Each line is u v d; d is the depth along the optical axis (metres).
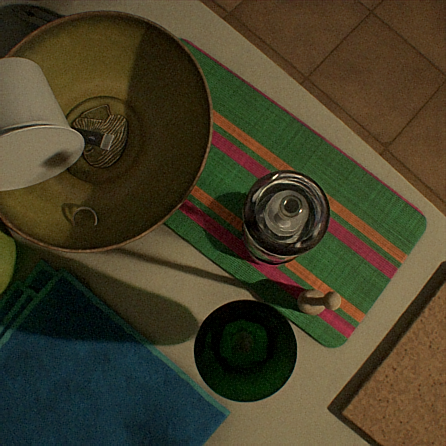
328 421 0.467
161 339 0.479
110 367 0.468
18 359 0.470
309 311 0.452
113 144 0.484
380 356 0.473
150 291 0.485
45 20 0.513
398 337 0.470
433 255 0.484
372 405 0.459
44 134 0.403
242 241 0.471
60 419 0.462
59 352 0.469
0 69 0.411
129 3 0.522
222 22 0.517
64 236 0.456
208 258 0.488
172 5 0.520
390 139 1.389
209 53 0.513
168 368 0.471
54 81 0.491
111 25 0.472
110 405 0.463
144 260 0.489
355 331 0.477
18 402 0.465
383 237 0.485
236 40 0.514
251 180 0.494
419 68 1.413
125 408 0.463
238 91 0.505
